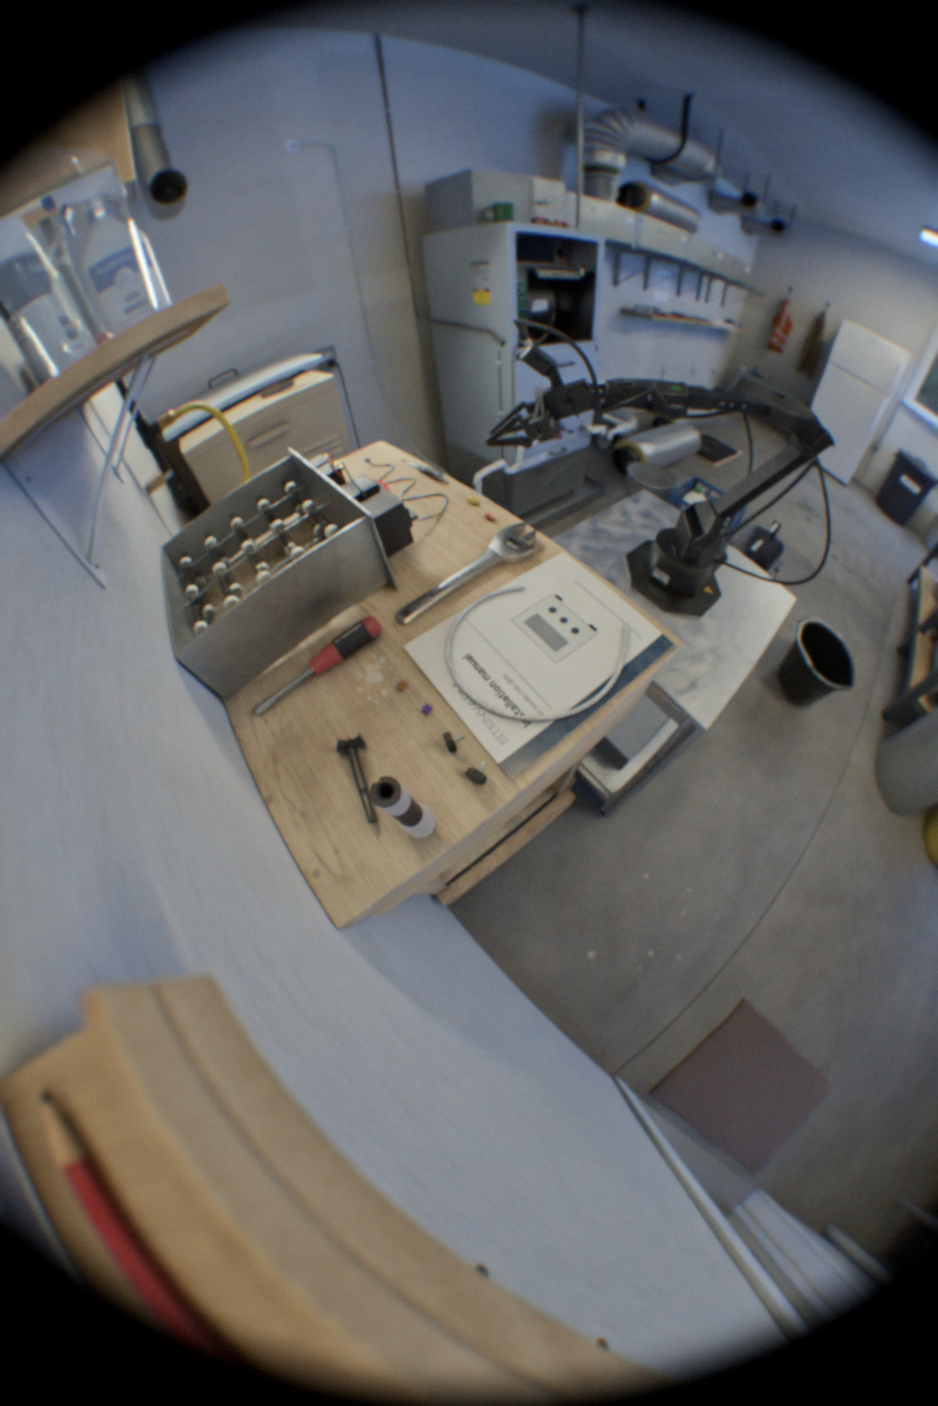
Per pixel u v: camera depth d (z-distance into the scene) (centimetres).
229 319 78.8
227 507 54.8
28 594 13.1
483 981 70.0
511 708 44.6
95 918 9.3
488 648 48.6
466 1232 7.4
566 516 192.2
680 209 82.6
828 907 92.7
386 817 39.5
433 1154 13.3
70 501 21.5
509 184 58.1
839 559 179.7
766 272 163.5
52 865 8.5
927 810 99.7
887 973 71.3
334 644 46.9
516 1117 24.9
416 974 42.9
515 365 114.7
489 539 59.0
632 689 45.2
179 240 41.5
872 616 156.2
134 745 21.0
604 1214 13.1
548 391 44.6
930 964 65.0
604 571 73.8
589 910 106.2
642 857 112.7
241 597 51.8
